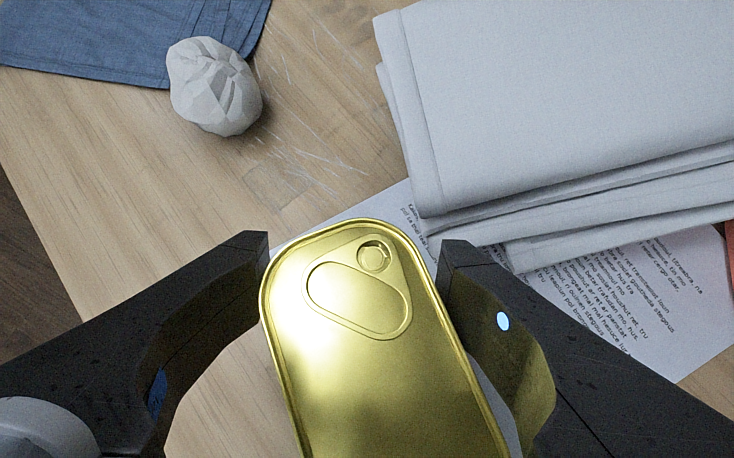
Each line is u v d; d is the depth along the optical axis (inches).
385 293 4.54
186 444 6.89
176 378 3.39
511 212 6.54
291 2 10.23
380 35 6.02
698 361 7.09
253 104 7.96
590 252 6.35
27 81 9.60
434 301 4.50
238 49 9.55
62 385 2.48
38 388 2.45
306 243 4.78
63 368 2.61
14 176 8.74
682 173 5.61
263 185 8.51
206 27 9.83
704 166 5.41
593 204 5.99
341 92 9.26
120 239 8.18
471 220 6.58
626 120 5.04
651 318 7.36
